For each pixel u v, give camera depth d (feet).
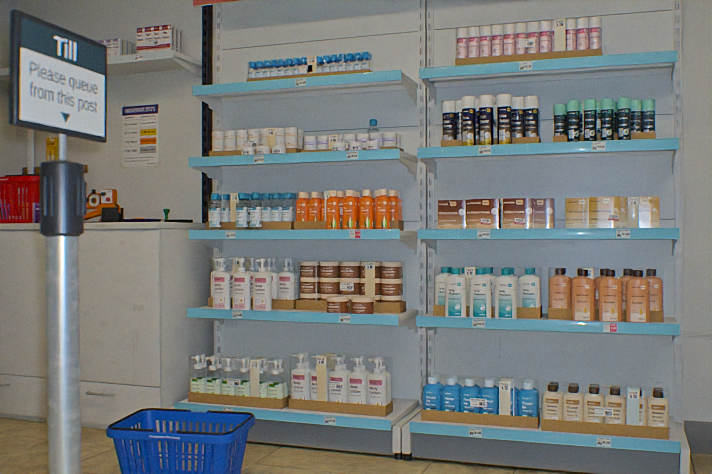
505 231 9.225
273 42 11.272
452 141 9.735
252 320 11.404
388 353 10.700
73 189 3.841
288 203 11.200
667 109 9.471
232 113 11.503
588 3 9.781
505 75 9.689
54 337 3.830
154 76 12.096
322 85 10.111
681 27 9.562
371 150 9.787
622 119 8.813
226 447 7.850
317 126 11.043
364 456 9.524
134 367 10.565
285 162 10.176
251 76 10.657
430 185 10.474
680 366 9.416
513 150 9.189
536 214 9.379
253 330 11.399
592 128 8.929
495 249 10.198
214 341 11.810
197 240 10.858
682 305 9.409
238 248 11.477
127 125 12.264
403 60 10.611
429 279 10.489
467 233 9.379
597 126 9.151
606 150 8.831
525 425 8.945
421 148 9.568
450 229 9.441
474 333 10.296
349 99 10.878
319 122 11.033
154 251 10.447
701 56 9.486
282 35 11.224
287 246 11.208
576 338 9.852
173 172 11.983
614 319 8.792
